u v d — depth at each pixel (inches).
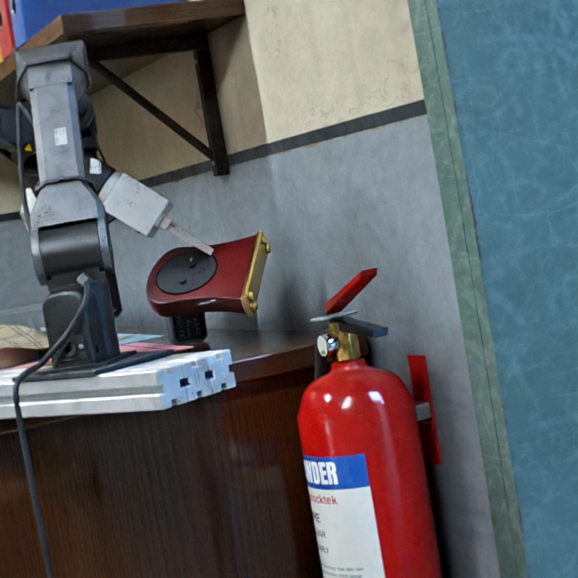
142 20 75.56
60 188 58.16
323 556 64.98
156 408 52.98
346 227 71.54
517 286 61.02
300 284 77.94
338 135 70.53
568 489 61.97
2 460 63.48
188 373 54.24
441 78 60.36
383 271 68.72
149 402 53.15
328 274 74.45
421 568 63.76
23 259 121.70
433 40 60.38
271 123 77.73
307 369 70.16
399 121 64.65
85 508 65.10
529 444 61.12
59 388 55.98
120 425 65.94
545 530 61.40
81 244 56.64
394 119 65.04
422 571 63.79
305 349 69.06
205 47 83.82
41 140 59.27
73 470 64.91
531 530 61.08
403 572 63.28
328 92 70.73
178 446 67.16
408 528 63.44
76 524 64.89
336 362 65.14
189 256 74.37
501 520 62.23
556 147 62.11
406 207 65.50
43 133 59.43
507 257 60.84
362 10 65.97
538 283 61.50
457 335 63.29
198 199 90.03
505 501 61.64
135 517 66.14
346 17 67.55
